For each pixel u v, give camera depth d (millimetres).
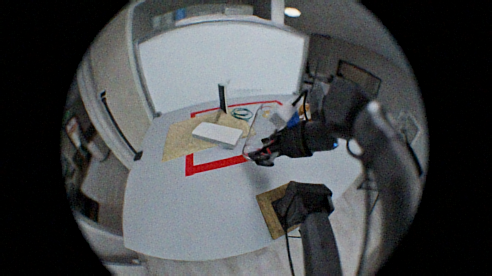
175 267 409
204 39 450
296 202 149
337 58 1648
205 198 310
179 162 403
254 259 598
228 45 537
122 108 555
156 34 252
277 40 564
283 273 448
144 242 146
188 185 336
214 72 663
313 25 1121
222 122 591
